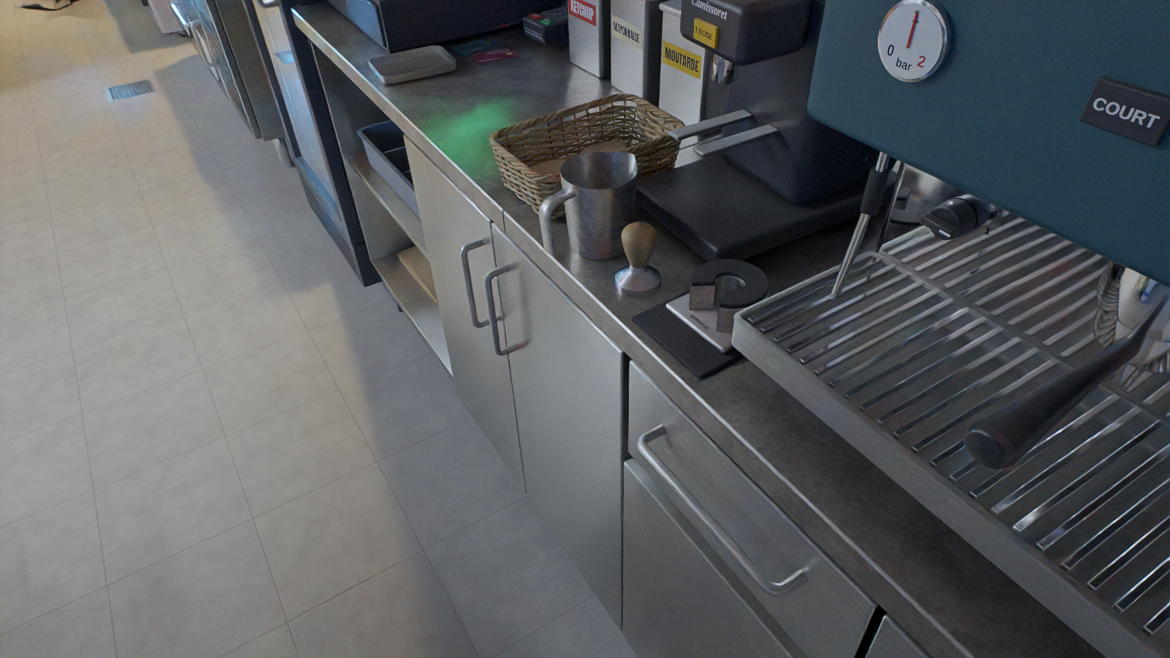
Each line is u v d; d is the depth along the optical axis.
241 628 1.530
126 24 4.390
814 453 0.692
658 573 1.036
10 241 2.658
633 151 0.996
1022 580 0.537
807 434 0.710
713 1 0.790
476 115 1.271
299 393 2.039
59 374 2.127
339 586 1.593
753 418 0.727
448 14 1.500
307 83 1.874
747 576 0.805
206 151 3.151
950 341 0.689
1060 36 0.429
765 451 0.696
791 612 0.751
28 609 1.582
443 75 1.408
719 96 1.158
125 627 1.542
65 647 1.516
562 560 1.623
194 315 2.313
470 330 1.427
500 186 1.086
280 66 2.339
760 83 0.907
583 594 1.561
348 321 2.269
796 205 0.948
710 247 0.891
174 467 1.856
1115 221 0.441
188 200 2.846
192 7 2.941
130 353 2.186
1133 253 0.439
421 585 1.588
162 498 1.785
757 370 0.778
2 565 1.664
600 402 0.985
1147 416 0.615
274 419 1.968
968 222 0.681
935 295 0.742
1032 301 0.669
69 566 1.655
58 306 2.366
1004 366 0.660
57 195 2.897
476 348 1.439
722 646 0.936
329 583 1.599
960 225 0.678
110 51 4.062
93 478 1.839
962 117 0.497
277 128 2.874
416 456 1.857
